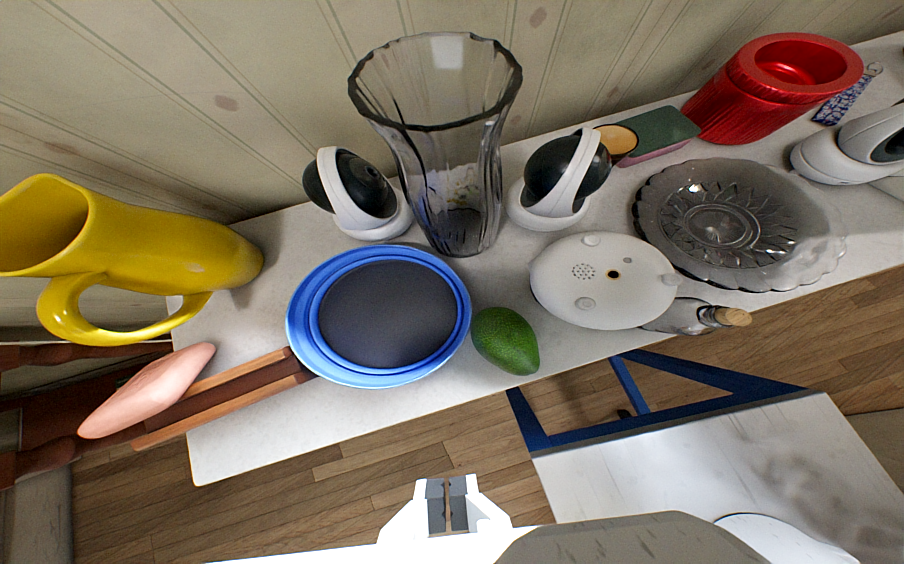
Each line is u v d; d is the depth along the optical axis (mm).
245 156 244
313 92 205
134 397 194
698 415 323
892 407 864
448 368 252
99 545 886
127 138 197
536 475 869
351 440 934
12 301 363
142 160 217
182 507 905
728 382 405
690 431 309
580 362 247
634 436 311
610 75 283
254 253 276
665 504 290
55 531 874
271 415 249
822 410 308
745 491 290
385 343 259
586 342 252
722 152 305
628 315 145
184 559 860
